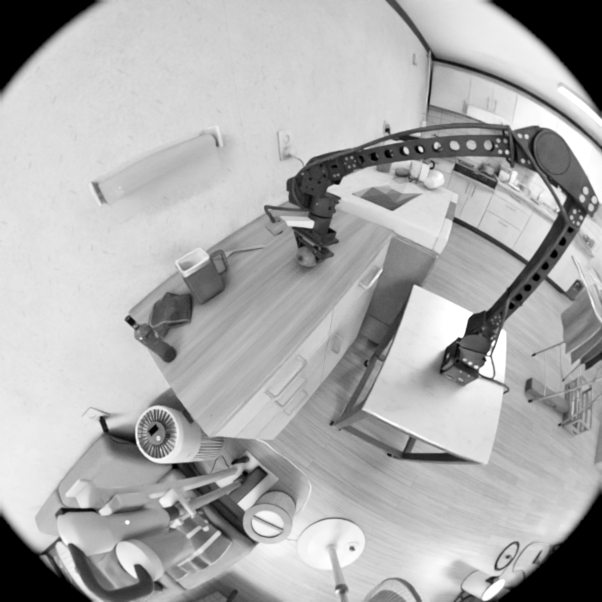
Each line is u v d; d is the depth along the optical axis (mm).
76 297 361
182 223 541
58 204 232
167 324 453
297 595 347
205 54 251
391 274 864
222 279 555
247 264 586
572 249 960
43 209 203
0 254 133
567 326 563
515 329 1217
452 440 342
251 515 553
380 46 553
